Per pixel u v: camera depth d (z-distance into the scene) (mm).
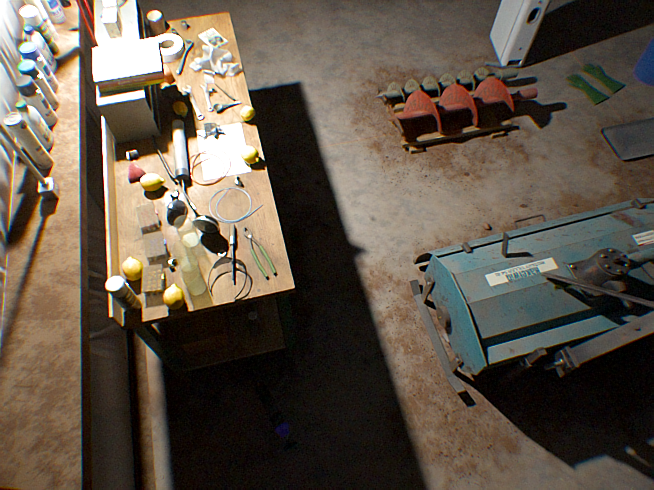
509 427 2561
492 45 4003
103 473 1987
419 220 3182
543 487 2424
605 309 2405
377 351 2758
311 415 2590
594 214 2699
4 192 1706
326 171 3375
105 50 2183
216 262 1973
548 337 2331
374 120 3604
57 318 1557
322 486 2425
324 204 3242
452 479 2441
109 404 2195
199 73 2555
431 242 3102
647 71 3711
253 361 2730
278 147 3478
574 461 2482
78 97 2028
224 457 2490
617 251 2276
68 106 2004
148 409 2599
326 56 3938
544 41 4027
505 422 2573
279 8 4232
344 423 2570
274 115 3627
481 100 3394
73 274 1633
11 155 1834
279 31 4085
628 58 3929
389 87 3565
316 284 2959
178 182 2214
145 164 2263
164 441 2526
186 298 1938
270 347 2583
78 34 2220
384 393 2645
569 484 2431
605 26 4119
